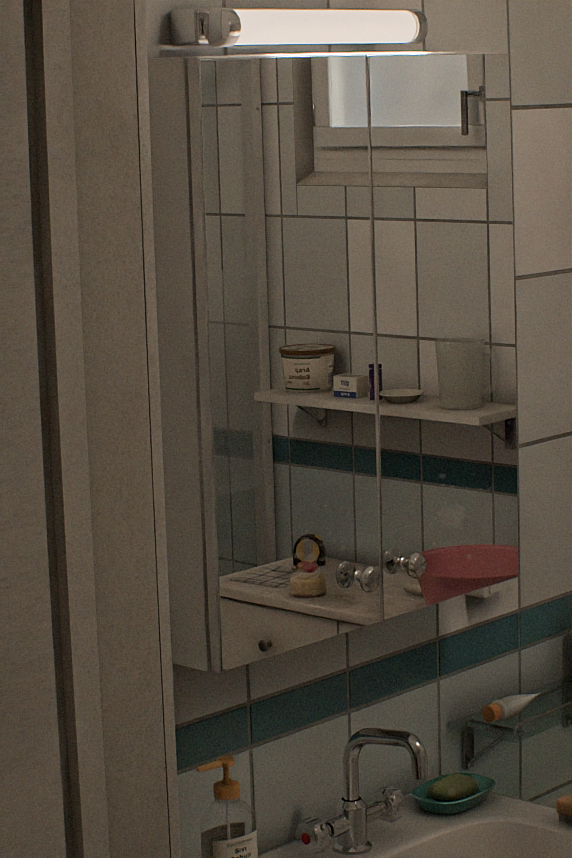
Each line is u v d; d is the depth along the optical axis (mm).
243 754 2771
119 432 1684
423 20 2770
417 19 2762
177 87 2424
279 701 2814
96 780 1679
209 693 2714
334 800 2915
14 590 1551
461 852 2885
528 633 3222
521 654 3213
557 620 3277
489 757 3176
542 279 3175
